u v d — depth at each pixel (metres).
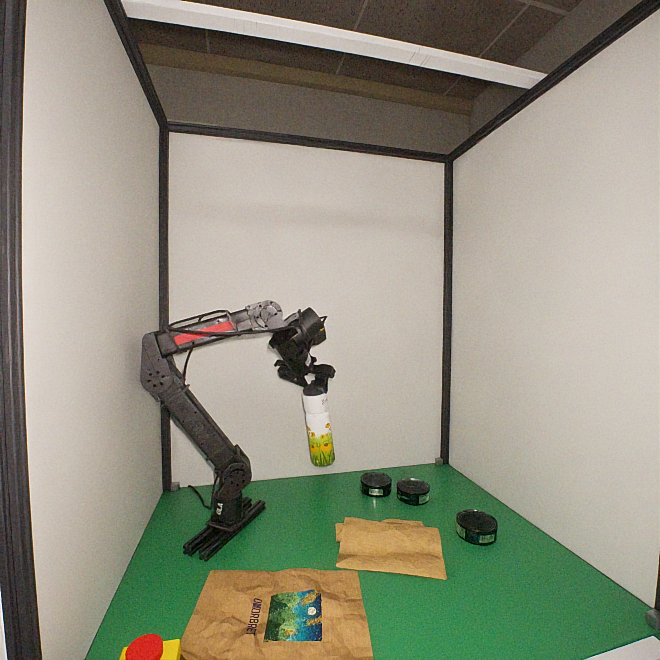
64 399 0.428
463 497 0.912
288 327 0.711
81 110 0.466
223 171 0.957
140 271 0.749
